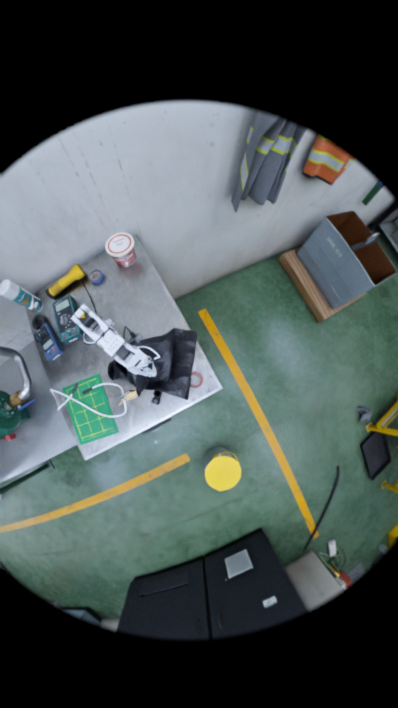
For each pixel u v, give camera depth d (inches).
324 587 36.41
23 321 32.77
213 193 27.49
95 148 13.12
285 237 54.05
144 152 16.21
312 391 60.52
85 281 28.46
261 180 23.55
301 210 41.44
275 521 56.58
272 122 11.88
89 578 53.46
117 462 58.28
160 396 25.23
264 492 57.60
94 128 10.69
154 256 37.56
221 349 61.50
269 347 61.68
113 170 16.95
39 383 36.80
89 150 13.02
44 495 56.72
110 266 28.68
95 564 54.35
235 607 30.17
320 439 59.13
